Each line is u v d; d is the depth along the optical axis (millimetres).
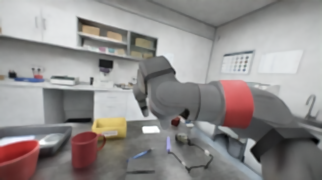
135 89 232
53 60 1903
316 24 1486
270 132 128
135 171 356
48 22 1556
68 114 2149
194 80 3145
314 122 1384
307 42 1550
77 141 416
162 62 153
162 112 133
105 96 1778
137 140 573
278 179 110
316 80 1462
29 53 1774
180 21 2629
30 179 324
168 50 2663
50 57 1880
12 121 1417
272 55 1887
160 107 134
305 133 123
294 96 1636
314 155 106
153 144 557
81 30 1901
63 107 2063
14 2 1403
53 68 1924
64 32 1642
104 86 1801
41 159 394
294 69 1642
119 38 1986
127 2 2142
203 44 3012
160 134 659
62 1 1797
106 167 395
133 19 2241
